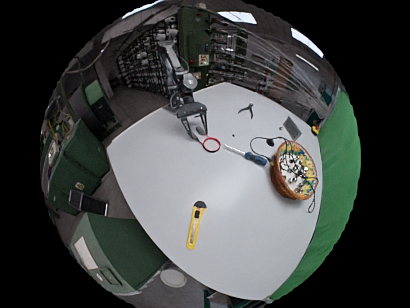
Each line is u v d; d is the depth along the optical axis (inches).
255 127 20.21
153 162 15.55
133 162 15.57
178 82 13.00
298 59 81.17
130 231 21.00
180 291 18.09
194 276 6.75
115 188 46.33
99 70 85.04
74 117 27.89
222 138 18.20
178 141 17.92
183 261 8.00
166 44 10.89
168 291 17.22
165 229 10.23
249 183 13.40
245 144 17.41
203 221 10.89
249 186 13.15
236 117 22.06
